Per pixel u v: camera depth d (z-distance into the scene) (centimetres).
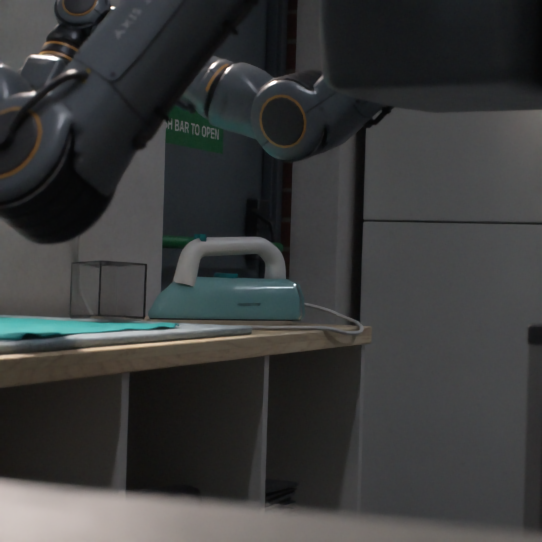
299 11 386.6
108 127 111.4
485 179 379.2
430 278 384.1
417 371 385.2
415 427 385.3
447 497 382.1
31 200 110.4
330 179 383.1
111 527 34.5
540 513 122.5
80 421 179.1
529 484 122.9
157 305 244.4
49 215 112.3
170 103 113.9
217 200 359.4
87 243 262.2
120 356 174.4
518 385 375.7
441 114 383.5
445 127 383.1
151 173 284.3
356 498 259.2
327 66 128.7
